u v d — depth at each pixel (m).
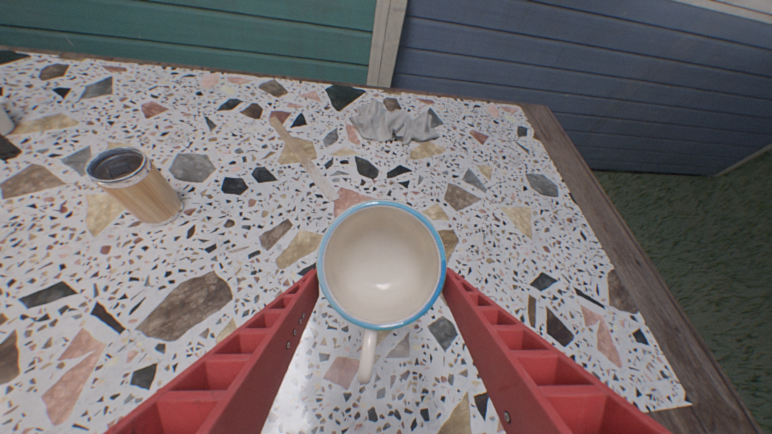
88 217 0.452
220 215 0.495
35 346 0.348
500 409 0.091
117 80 0.643
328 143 0.646
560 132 0.853
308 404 0.365
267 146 0.608
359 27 0.931
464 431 0.378
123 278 0.410
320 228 0.516
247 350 0.104
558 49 1.262
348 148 0.648
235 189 0.531
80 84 0.615
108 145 0.537
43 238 0.422
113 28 0.859
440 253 0.152
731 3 1.153
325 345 0.408
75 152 0.516
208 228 0.478
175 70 0.699
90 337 0.363
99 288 0.397
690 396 0.460
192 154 0.560
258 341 0.103
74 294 0.388
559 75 1.379
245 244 0.473
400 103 0.787
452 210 0.597
